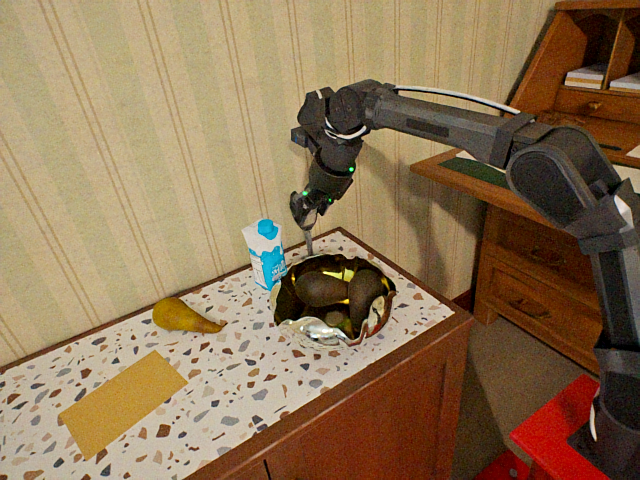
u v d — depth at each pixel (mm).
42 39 582
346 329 700
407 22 905
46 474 534
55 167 655
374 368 629
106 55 631
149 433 571
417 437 804
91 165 682
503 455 1078
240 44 732
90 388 651
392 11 873
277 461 565
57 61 602
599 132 1039
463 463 1083
